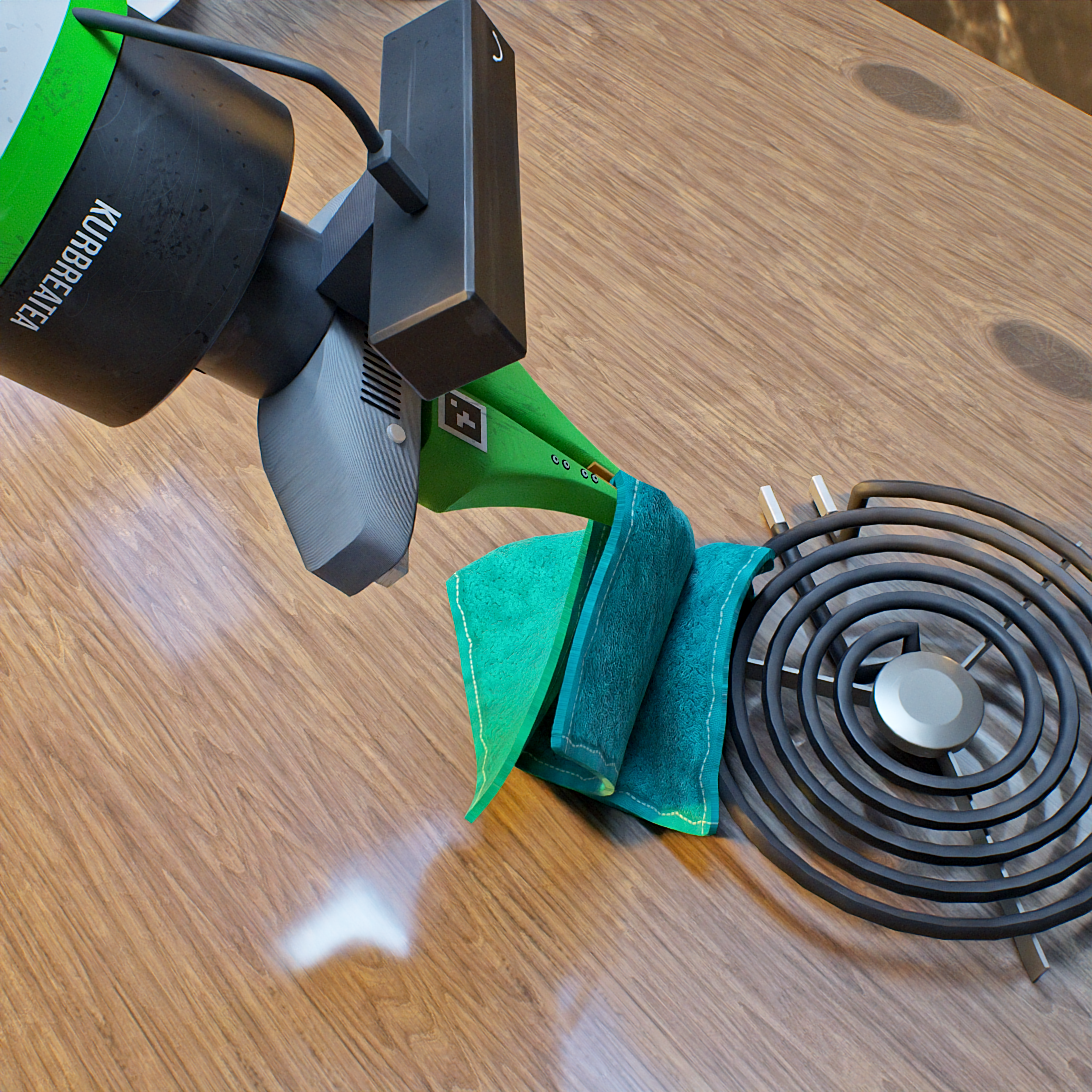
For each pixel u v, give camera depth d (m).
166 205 0.369
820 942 0.552
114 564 0.680
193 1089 0.522
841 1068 0.521
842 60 0.932
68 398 0.401
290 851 0.582
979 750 0.604
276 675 0.637
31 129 0.348
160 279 0.373
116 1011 0.541
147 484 0.711
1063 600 0.652
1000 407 0.730
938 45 0.942
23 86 0.346
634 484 0.503
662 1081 0.520
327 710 0.625
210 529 0.692
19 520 0.699
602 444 0.721
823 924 0.557
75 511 0.701
